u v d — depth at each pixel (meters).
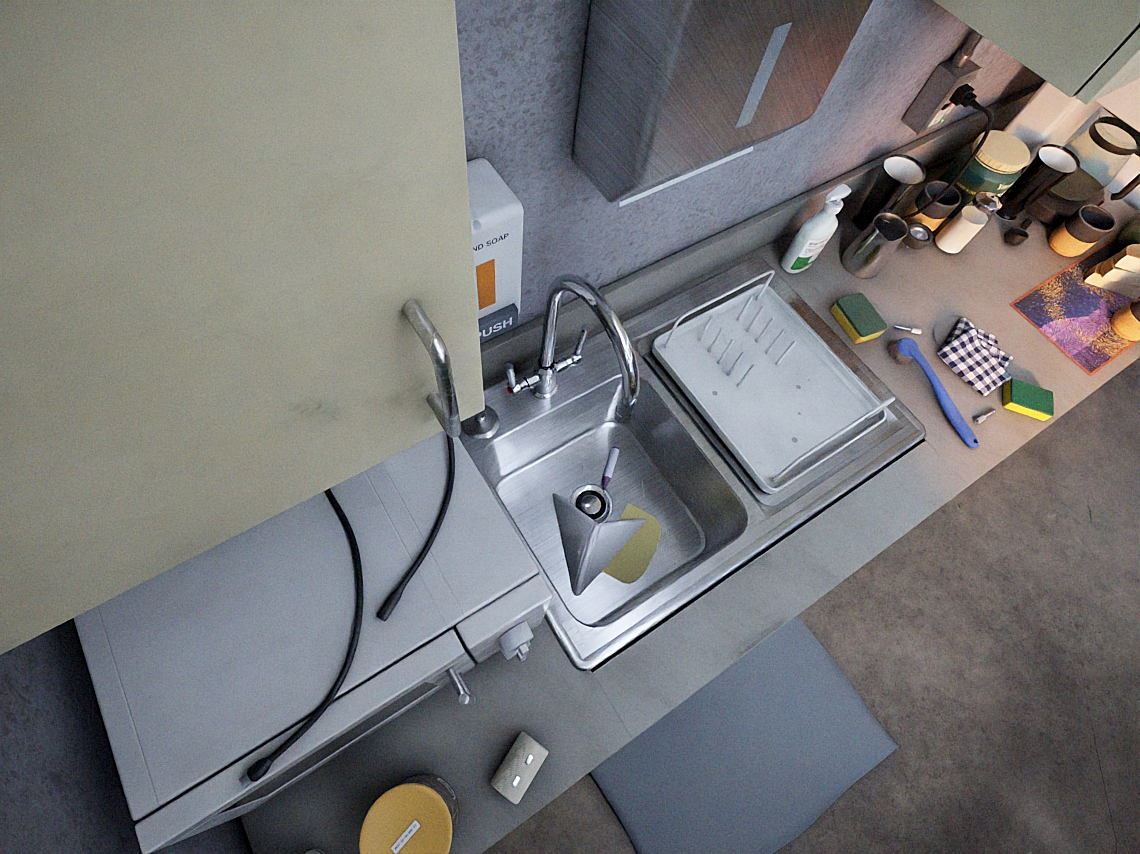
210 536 0.385
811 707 1.693
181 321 0.235
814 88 0.674
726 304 1.155
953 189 1.256
